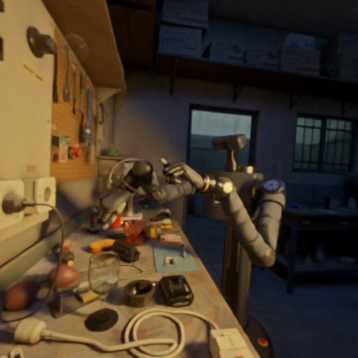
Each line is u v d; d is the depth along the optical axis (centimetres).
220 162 578.3
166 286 53.4
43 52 47.4
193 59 192.9
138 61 201.9
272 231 75.9
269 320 163.6
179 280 57.0
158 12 222.5
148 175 66.2
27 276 59.2
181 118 232.8
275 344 140.4
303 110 257.9
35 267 64.7
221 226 453.0
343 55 219.9
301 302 190.0
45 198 50.5
